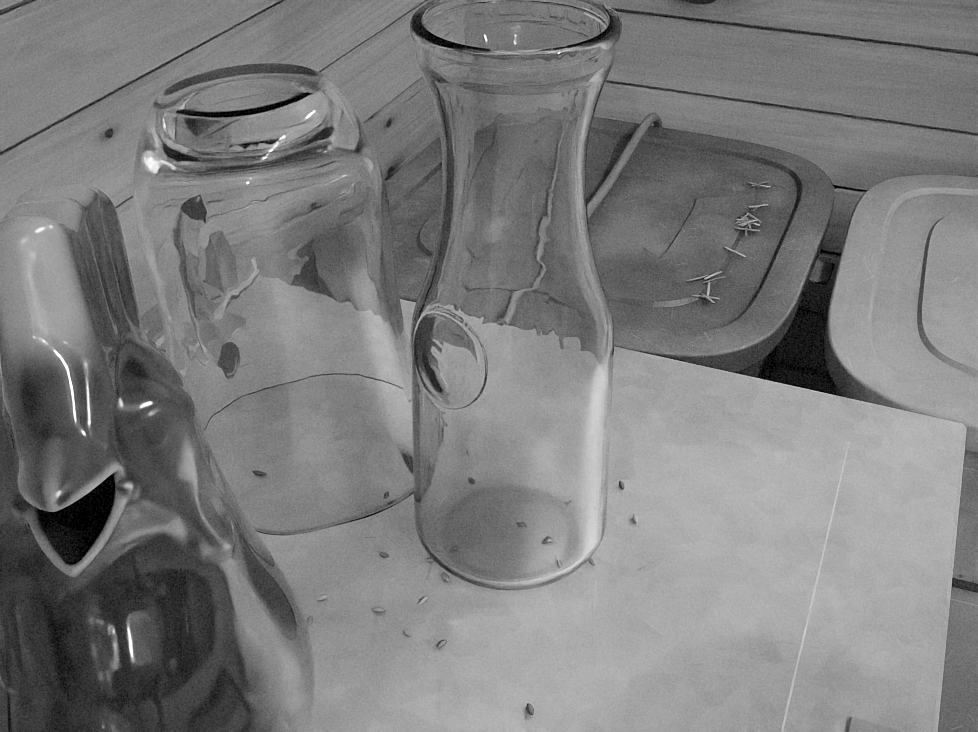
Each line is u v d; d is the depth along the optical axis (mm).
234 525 375
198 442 347
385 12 1210
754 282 960
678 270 970
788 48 1219
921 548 550
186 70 910
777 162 1148
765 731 461
